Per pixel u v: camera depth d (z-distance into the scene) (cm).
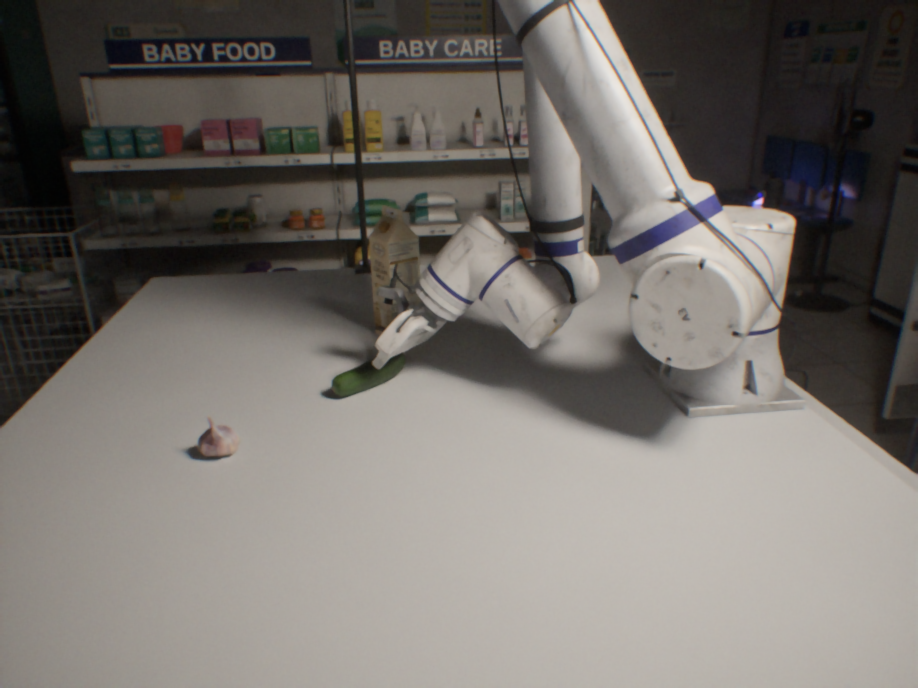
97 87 265.1
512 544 84.8
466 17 494.9
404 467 101.4
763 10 515.7
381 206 267.3
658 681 65.8
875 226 421.6
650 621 72.9
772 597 75.8
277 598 76.9
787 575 78.9
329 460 103.5
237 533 87.7
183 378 131.6
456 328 153.8
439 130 262.6
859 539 84.6
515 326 115.2
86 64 479.5
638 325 98.4
